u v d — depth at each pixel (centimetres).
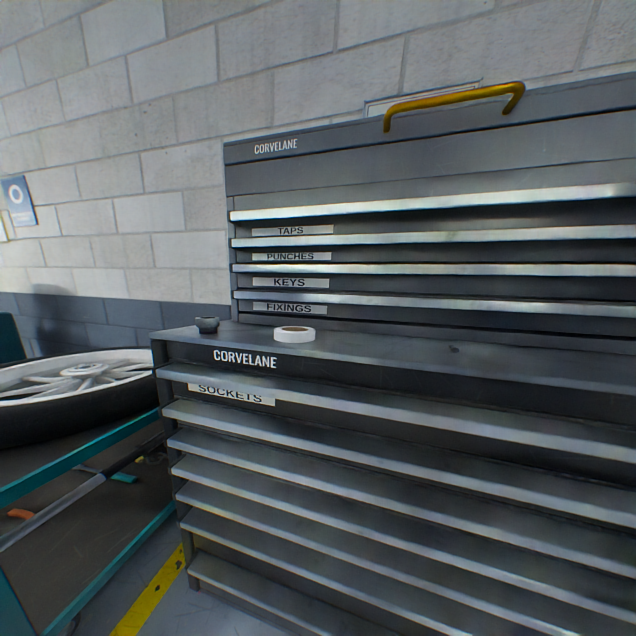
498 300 29.6
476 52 51.9
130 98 78.5
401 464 22.2
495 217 27.4
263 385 25.0
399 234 28.2
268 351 26.2
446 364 21.4
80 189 95.7
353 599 34.0
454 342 32.4
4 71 90.6
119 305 106.9
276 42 62.3
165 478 74.9
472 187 27.5
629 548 19.9
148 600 54.0
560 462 20.7
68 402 46.2
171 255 90.8
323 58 60.2
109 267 102.7
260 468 28.0
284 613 35.1
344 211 29.3
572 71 48.7
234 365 28.9
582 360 24.9
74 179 94.8
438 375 22.0
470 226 28.4
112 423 52.5
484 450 22.4
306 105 64.1
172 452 36.6
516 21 49.0
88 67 80.3
